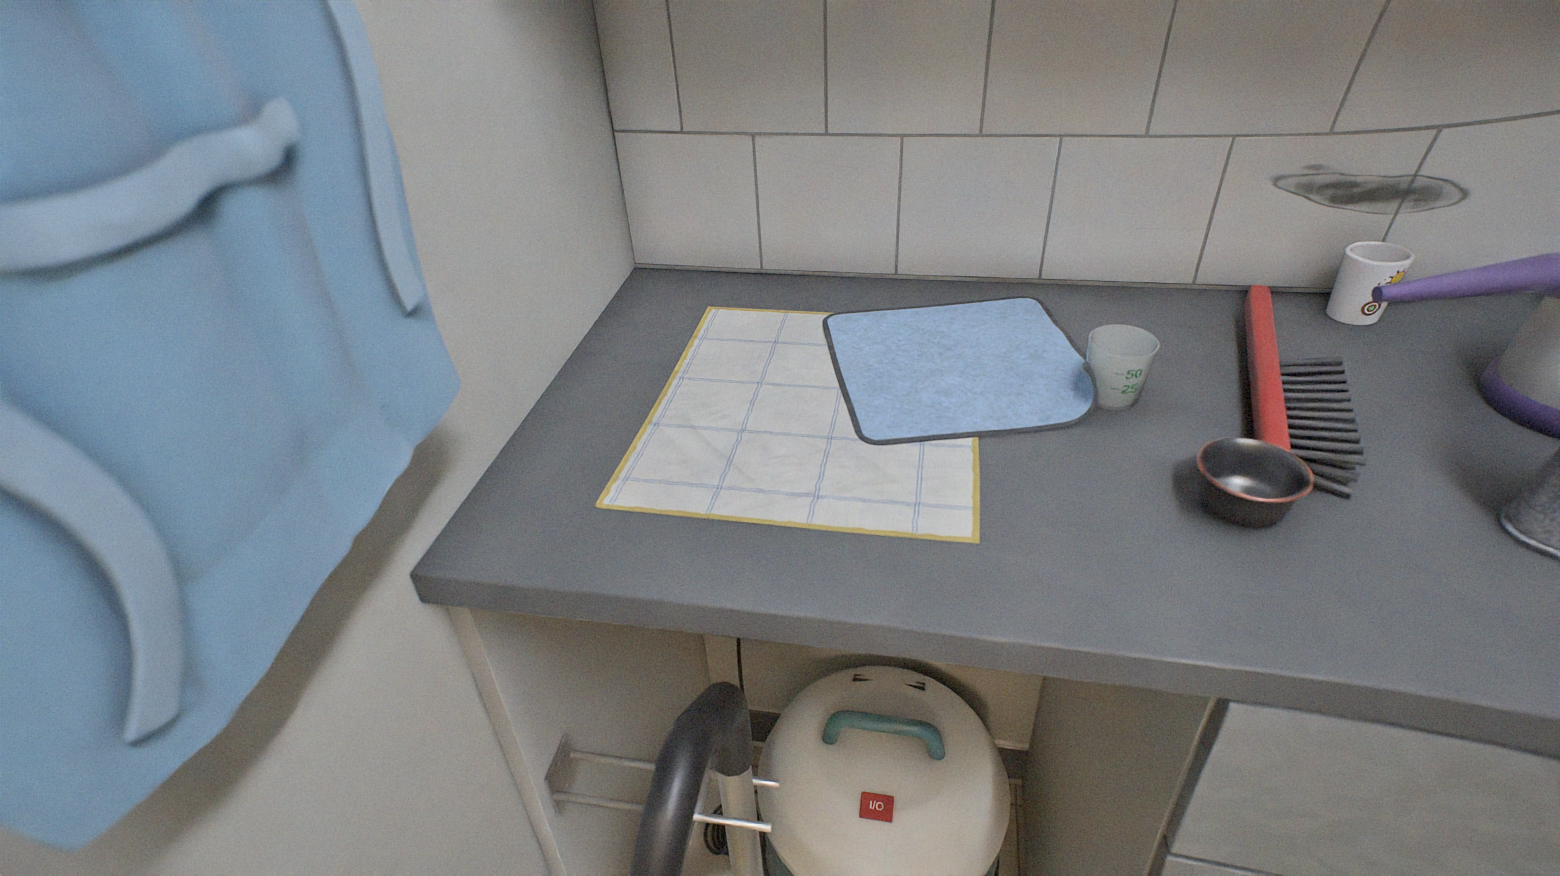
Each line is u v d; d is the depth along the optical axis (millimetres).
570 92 800
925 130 839
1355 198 807
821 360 802
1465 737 509
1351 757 534
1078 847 936
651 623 584
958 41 788
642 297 923
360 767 570
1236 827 596
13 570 302
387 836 607
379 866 601
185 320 337
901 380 763
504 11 677
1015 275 909
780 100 848
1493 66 742
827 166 877
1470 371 738
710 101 861
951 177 861
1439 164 784
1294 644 519
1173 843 622
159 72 336
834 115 846
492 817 756
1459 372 738
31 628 311
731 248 951
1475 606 540
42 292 298
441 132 605
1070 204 855
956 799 1064
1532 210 798
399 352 494
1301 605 542
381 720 588
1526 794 521
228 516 373
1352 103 765
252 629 400
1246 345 789
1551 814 526
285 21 394
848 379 769
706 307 899
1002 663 542
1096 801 863
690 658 1288
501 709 718
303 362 412
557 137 780
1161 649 519
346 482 460
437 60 595
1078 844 937
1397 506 611
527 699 755
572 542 617
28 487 292
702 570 588
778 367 795
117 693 340
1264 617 536
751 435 711
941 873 1025
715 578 582
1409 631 525
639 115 883
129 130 322
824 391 759
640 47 843
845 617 549
